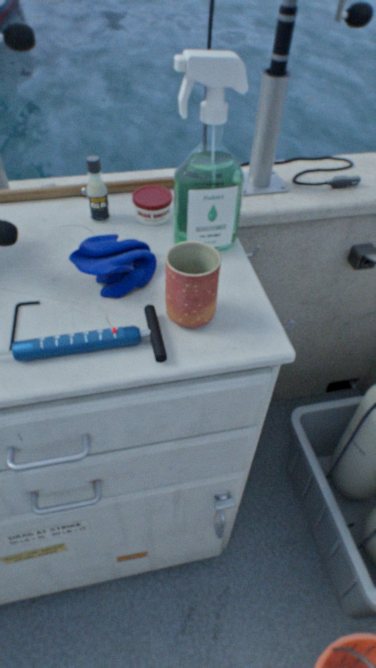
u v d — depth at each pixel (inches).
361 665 40.00
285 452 55.92
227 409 24.76
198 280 20.89
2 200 31.21
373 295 49.18
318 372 58.14
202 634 42.74
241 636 42.72
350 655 38.84
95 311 24.39
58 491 27.54
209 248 22.31
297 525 49.90
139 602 44.42
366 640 36.26
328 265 44.34
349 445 44.16
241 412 25.31
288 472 53.86
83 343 21.72
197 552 42.29
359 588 37.37
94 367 21.78
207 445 27.30
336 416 49.69
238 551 47.89
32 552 33.63
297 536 49.09
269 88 33.10
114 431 23.95
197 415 24.55
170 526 35.88
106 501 30.34
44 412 21.77
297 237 40.88
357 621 43.80
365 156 43.83
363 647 37.43
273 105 33.86
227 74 21.41
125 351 22.52
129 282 25.11
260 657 41.64
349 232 41.78
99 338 21.82
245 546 48.25
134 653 41.60
